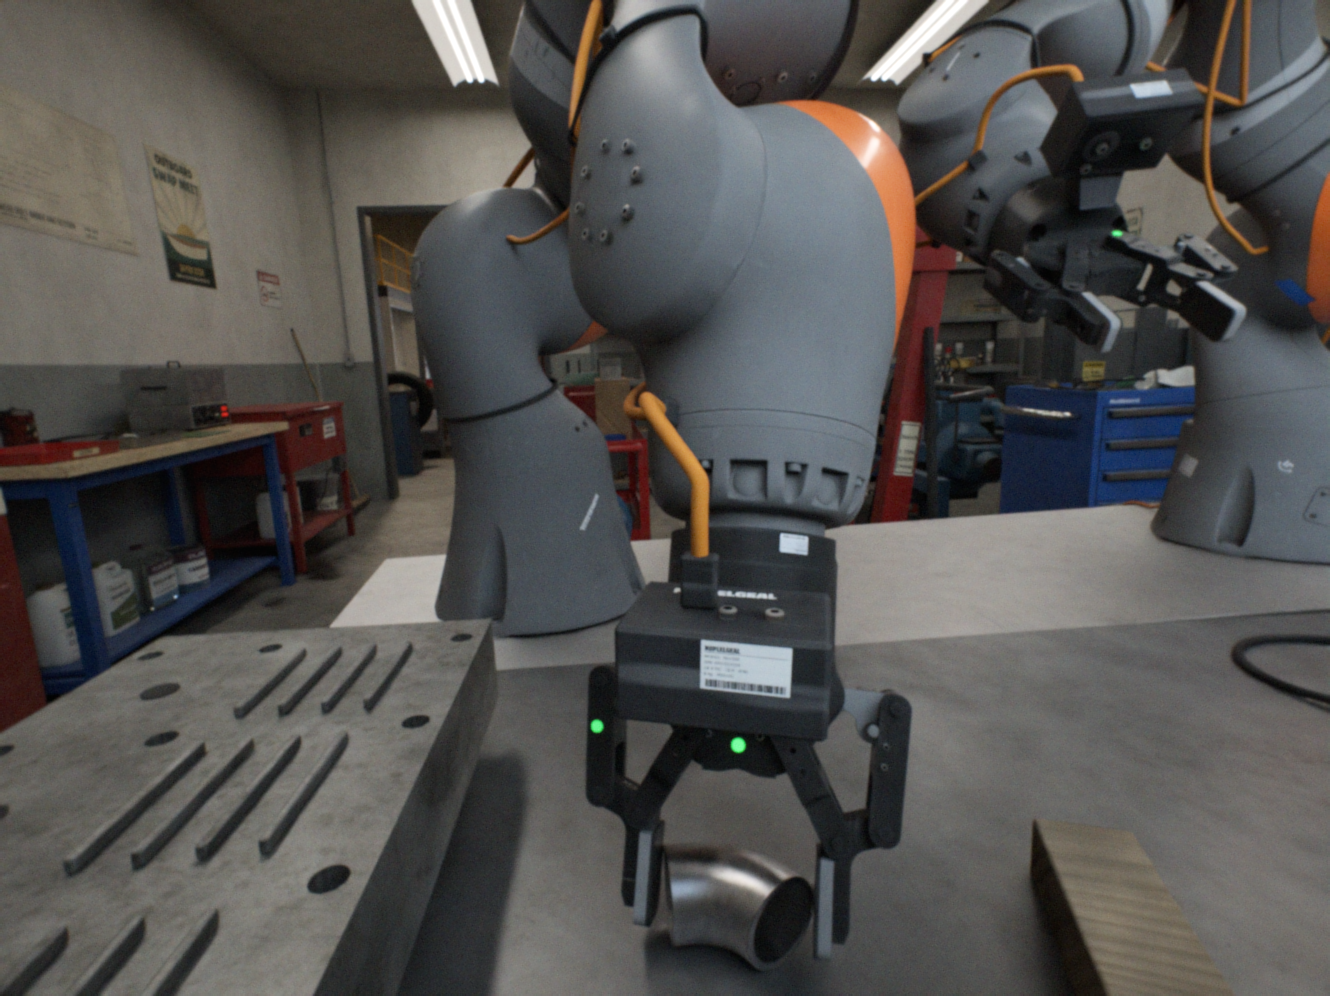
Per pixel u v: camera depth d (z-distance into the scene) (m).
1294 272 0.825
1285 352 0.886
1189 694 0.497
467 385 0.687
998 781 0.405
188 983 0.194
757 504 0.281
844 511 0.294
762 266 0.269
